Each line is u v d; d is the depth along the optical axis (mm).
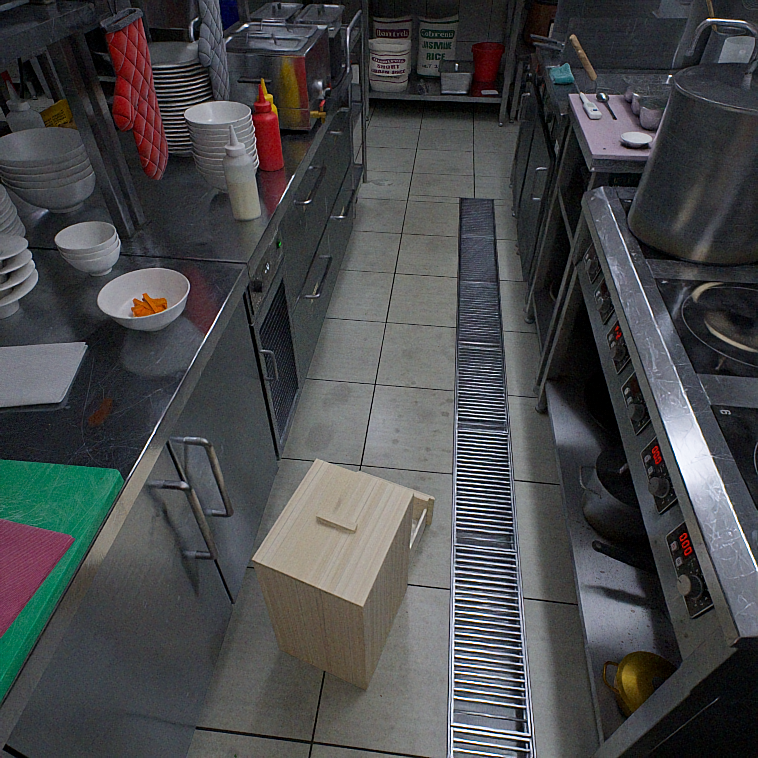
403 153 3823
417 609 1511
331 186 2168
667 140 1151
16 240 1053
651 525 972
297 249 1715
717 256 1185
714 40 2101
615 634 1302
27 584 649
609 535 1465
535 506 1751
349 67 2307
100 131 1143
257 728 1309
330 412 2042
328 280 2260
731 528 743
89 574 716
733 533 737
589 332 1808
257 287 1318
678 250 1211
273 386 1575
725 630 684
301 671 1397
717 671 740
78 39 1060
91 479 765
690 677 793
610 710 1189
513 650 1450
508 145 3930
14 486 757
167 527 971
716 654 733
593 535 1488
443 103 4581
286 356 1703
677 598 867
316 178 1899
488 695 1372
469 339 2369
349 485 1245
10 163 1226
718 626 777
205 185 1489
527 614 1503
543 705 1346
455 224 3093
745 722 866
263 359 1451
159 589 962
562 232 2200
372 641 1253
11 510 730
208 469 1135
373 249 2894
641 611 1342
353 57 4174
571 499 1570
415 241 2956
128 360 974
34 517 722
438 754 1273
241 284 1183
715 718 871
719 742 940
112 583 810
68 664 725
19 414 880
